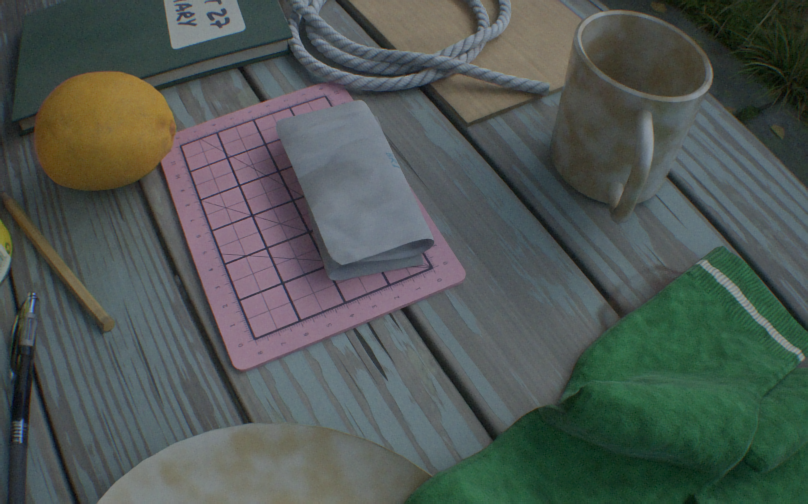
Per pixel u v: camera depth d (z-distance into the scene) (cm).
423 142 42.4
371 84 44.0
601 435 27.8
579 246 38.4
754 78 161.0
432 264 36.9
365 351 34.1
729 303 35.6
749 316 35.2
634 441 27.6
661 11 174.4
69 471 29.3
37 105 41.2
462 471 28.9
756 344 33.8
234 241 37.2
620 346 33.8
